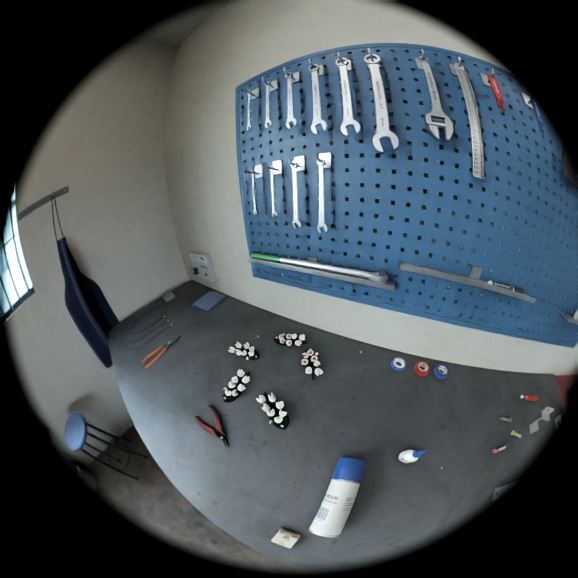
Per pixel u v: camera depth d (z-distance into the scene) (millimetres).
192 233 865
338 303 575
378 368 482
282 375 491
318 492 175
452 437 205
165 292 1007
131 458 361
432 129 183
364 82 204
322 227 459
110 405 513
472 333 352
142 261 816
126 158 501
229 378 473
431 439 230
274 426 340
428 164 252
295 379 476
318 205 435
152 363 475
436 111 155
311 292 613
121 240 657
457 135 175
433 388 366
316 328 679
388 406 358
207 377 468
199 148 557
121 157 469
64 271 310
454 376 375
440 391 348
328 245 476
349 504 120
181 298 915
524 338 210
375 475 193
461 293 326
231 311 799
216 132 479
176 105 479
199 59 262
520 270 196
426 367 430
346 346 583
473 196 223
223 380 464
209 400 393
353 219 406
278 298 719
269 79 279
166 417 307
